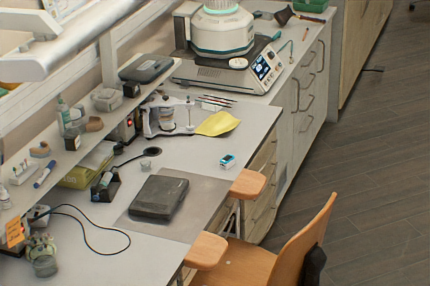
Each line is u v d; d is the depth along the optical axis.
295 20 3.634
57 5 2.224
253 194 2.267
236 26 2.821
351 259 3.175
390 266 3.123
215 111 2.768
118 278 1.932
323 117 4.079
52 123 2.317
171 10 3.098
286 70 3.097
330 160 3.918
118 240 2.079
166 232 2.102
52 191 2.322
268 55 2.994
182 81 2.985
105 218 2.178
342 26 3.940
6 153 2.144
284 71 3.088
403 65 4.987
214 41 2.839
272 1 3.908
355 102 4.518
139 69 2.608
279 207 3.547
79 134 2.244
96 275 1.946
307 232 1.906
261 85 2.860
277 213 3.503
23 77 1.525
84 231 2.119
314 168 3.852
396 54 5.161
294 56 3.228
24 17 1.577
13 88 2.034
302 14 3.707
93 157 2.335
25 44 1.548
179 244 2.051
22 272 1.970
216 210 2.199
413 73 4.864
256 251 2.457
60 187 2.341
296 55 3.237
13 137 2.163
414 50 5.212
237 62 2.824
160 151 2.515
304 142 3.701
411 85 4.702
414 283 3.021
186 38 2.955
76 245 2.067
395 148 4.002
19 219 1.888
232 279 2.342
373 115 4.356
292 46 3.310
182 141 2.576
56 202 2.265
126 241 2.074
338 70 4.094
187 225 2.128
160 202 2.193
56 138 2.227
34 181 2.012
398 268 3.110
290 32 3.490
